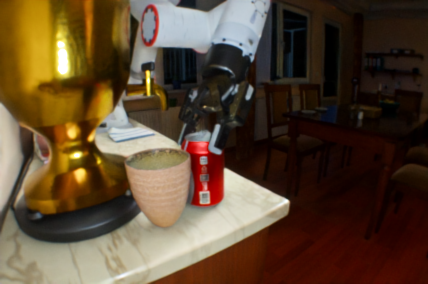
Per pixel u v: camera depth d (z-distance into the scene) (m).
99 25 0.240
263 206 0.354
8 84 0.206
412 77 4.004
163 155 0.329
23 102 0.221
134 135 0.768
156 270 0.241
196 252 0.271
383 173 1.207
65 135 0.289
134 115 2.215
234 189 0.411
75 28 0.219
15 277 0.187
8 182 0.402
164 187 0.259
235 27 0.343
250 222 0.319
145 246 0.266
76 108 0.258
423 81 3.821
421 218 1.451
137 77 0.878
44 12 0.193
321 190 2.061
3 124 0.431
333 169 2.515
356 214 1.639
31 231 0.248
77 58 0.230
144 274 0.233
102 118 0.312
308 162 2.753
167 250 0.261
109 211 0.294
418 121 1.471
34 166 0.510
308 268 1.177
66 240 0.253
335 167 2.568
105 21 0.247
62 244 0.254
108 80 0.274
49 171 0.295
